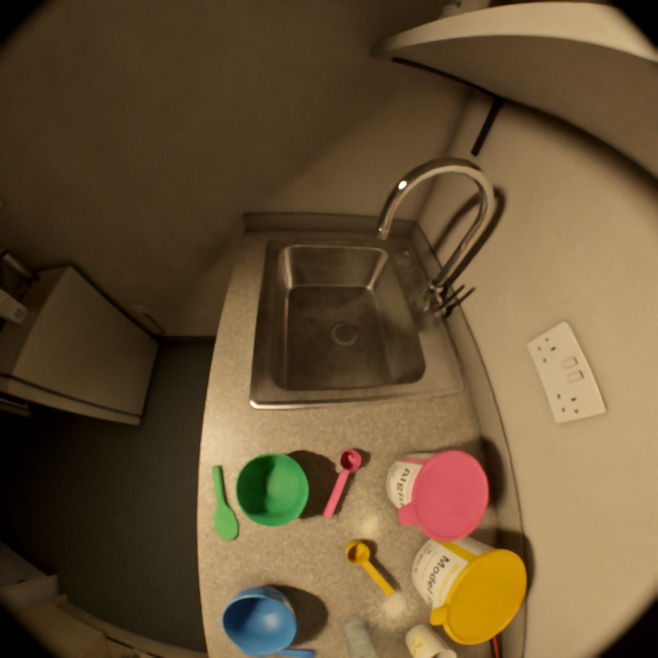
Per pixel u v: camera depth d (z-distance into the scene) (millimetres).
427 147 443
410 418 389
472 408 405
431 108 356
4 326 403
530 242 275
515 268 314
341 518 290
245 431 353
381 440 365
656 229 84
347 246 634
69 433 886
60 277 553
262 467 310
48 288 517
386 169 505
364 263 692
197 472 957
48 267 591
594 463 149
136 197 478
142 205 505
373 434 370
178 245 667
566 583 104
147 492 842
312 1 173
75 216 457
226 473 311
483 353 403
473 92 300
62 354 560
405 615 191
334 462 340
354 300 744
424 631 158
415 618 186
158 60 213
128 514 748
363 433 370
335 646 158
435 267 564
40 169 283
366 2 173
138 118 303
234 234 665
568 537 142
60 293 552
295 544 261
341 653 149
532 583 155
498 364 360
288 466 313
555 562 140
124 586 502
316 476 325
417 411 397
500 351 356
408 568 242
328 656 145
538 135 205
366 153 467
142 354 1102
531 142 222
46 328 489
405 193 269
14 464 616
